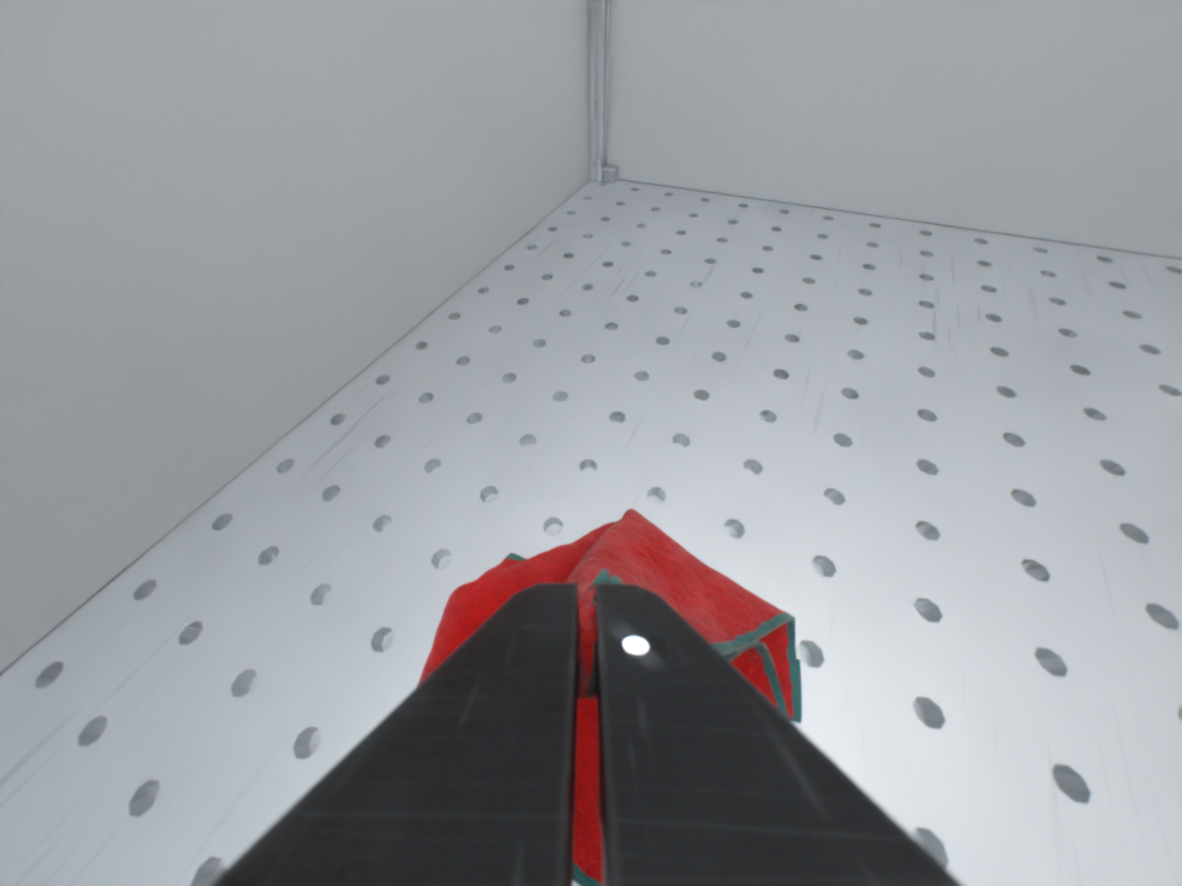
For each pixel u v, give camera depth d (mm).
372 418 290
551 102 411
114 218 175
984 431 253
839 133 400
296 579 218
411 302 343
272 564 225
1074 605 189
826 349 308
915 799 151
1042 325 311
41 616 203
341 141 246
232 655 196
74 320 176
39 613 201
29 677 195
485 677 60
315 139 233
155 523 233
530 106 385
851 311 336
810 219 440
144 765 171
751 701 55
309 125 228
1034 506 220
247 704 183
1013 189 371
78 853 155
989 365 288
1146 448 239
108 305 183
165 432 221
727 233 431
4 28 137
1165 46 284
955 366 289
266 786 164
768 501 231
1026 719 164
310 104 225
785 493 234
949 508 222
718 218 454
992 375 282
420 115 287
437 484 252
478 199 369
